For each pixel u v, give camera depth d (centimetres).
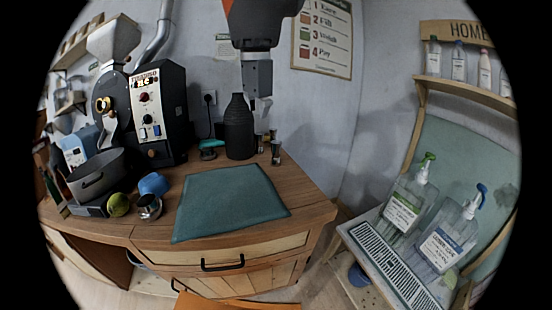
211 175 40.9
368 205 103.1
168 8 29.8
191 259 27.9
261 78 24.0
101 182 18.2
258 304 57.4
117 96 26.1
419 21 26.2
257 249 32.7
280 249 36.1
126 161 29.8
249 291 51.6
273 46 21.0
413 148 58.8
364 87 92.6
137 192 29.2
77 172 15.4
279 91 80.0
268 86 26.1
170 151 40.8
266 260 36.2
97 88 19.6
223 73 65.6
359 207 113.8
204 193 32.9
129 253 40.6
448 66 26.1
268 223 26.8
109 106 24.7
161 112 34.3
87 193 13.9
